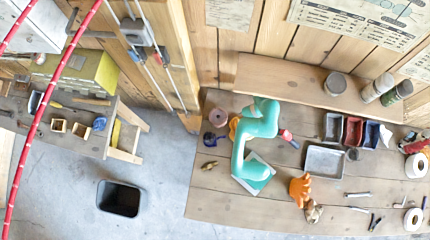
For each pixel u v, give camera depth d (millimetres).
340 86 978
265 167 1178
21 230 2192
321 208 1366
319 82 1047
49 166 2361
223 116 1462
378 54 844
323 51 943
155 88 1237
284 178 1446
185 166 2332
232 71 1311
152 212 2243
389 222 1338
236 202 1426
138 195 2276
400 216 1340
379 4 595
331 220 1373
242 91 1050
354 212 1374
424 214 1322
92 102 1507
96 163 2359
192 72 1270
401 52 773
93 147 1482
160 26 688
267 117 1121
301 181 1266
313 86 1044
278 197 1423
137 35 671
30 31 811
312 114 1526
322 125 1508
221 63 1245
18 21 335
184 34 955
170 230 2201
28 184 2318
